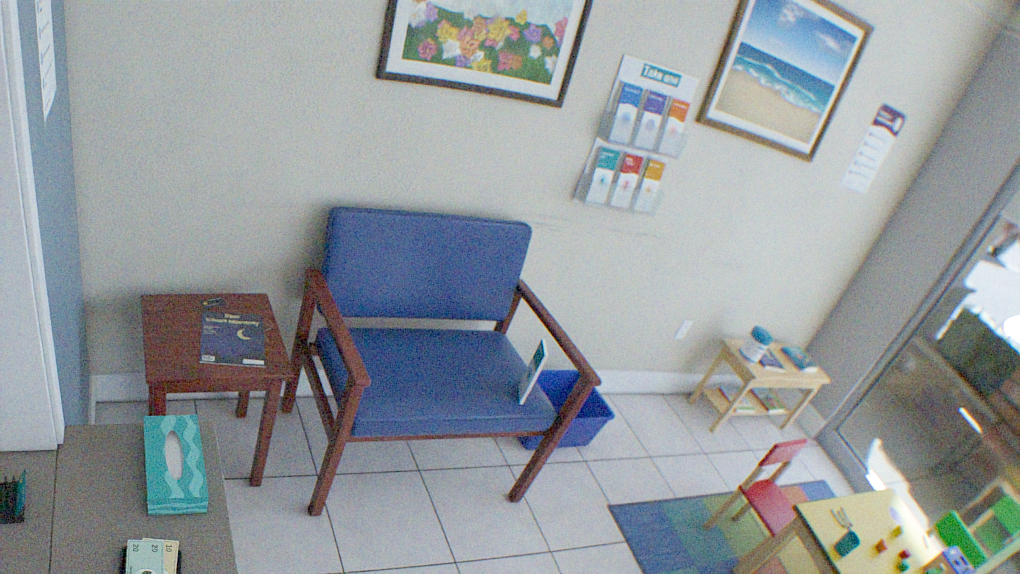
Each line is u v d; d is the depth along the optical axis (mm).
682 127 1603
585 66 1523
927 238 1585
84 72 1584
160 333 1933
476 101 1649
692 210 1885
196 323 1972
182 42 1533
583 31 1425
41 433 1228
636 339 2401
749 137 1597
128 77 1604
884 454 2359
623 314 2292
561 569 1959
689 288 2175
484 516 2130
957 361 2274
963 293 2285
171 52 1554
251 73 1606
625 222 1951
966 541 1327
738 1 1254
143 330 1945
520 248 1937
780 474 1816
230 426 2439
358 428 1828
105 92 1634
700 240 1986
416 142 1764
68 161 1626
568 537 2054
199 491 1133
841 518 1453
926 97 1300
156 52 1552
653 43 1427
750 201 1822
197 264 2095
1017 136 1051
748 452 2364
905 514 1445
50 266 1222
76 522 1144
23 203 878
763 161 1680
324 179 1866
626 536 2042
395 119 1708
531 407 1862
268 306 2046
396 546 2047
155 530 1133
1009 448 1793
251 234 2014
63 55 1454
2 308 1001
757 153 1660
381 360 2010
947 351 2348
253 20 1489
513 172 1828
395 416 1824
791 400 2575
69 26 1481
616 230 1980
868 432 2493
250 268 2115
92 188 1863
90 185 1855
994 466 1985
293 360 2284
